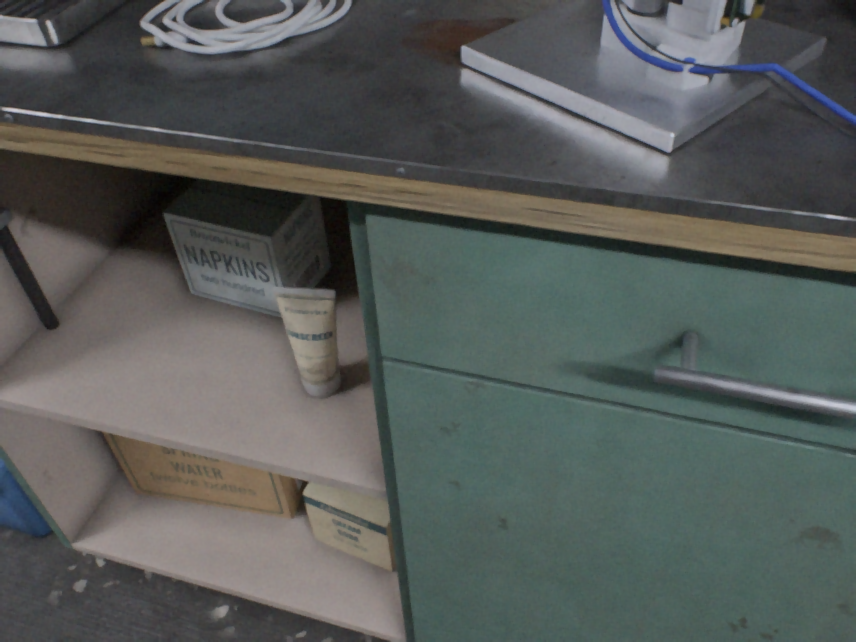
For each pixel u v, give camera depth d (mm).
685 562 667
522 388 577
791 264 432
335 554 1123
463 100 488
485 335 547
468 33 561
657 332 496
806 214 385
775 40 499
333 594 1077
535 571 757
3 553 1271
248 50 557
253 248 928
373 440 849
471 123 466
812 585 634
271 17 576
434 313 547
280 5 617
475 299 525
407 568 837
